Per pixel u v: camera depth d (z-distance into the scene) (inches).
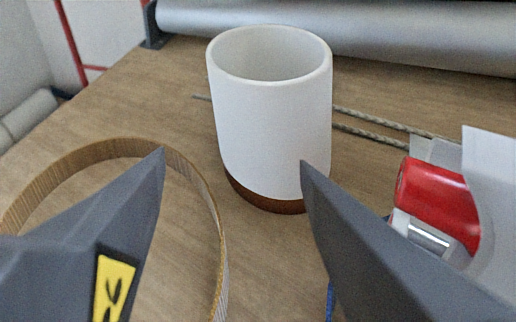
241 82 6.95
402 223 5.48
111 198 3.13
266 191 7.91
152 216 3.72
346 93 11.69
